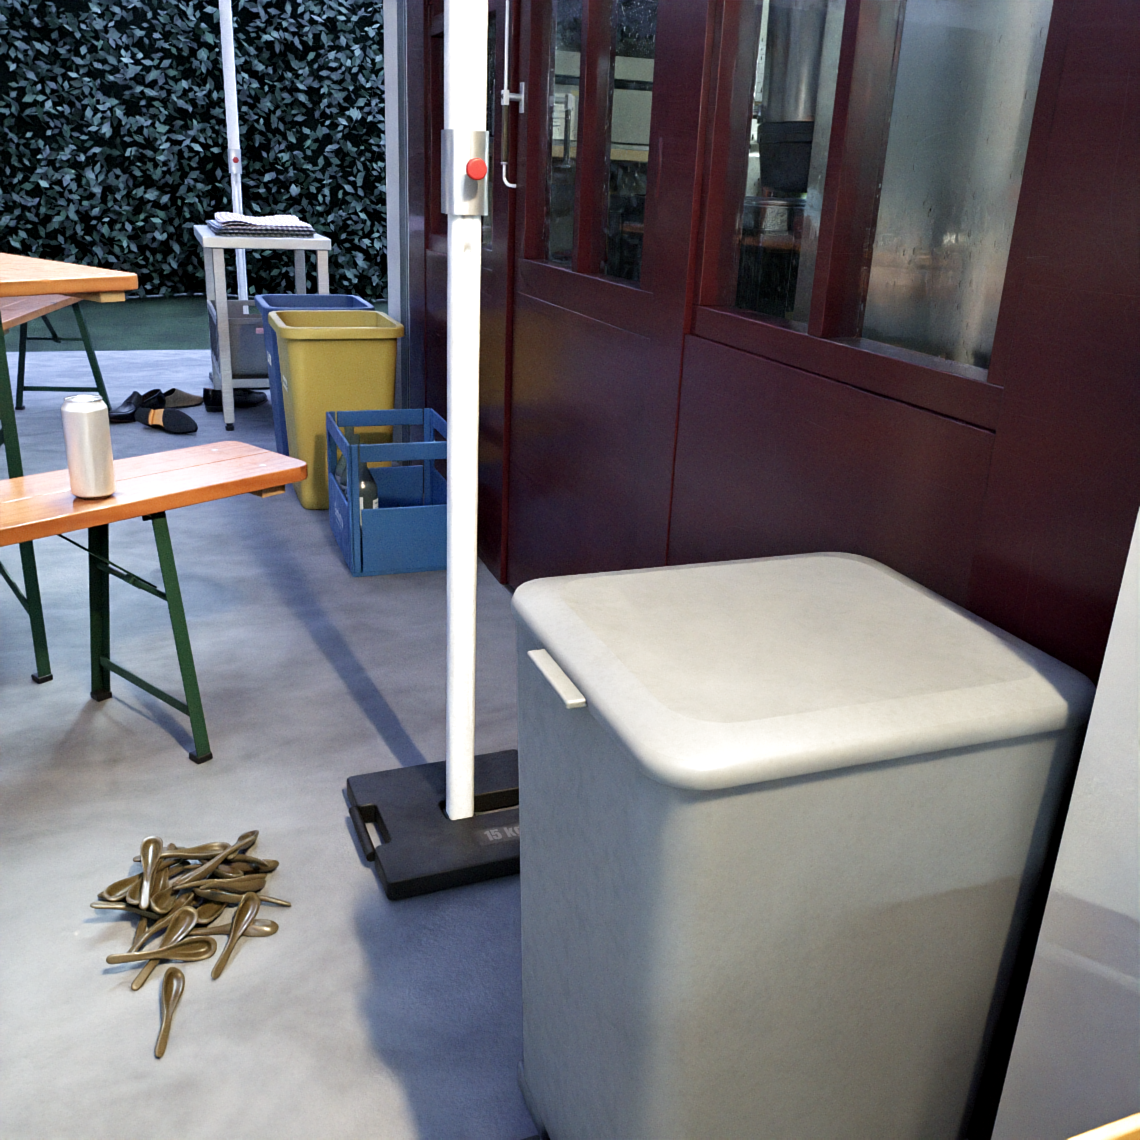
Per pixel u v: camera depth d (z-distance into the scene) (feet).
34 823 5.468
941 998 3.025
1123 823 2.583
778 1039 2.835
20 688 6.834
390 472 10.049
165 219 24.692
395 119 11.110
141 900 4.659
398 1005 4.388
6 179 24.074
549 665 2.914
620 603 3.186
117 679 7.010
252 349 13.539
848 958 2.814
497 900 5.049
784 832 2.557
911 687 2.732
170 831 5.453
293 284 27.046
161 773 5.963
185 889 5.026
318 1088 3.976
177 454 6.462
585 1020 3.116
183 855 5.006
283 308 11.131
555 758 3.098
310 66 25.054
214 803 5.708
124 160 24.511
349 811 5.528
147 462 6.264
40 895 4.940
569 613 3.104
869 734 2.538
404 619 8.147
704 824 2.459
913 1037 3.046
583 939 3.046
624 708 2.598
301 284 15.400
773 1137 2.986
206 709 6.679
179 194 24.734
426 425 10.013
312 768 6.081
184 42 23.518
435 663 7.444
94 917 4.814
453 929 4.842
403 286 11.418
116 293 6.681
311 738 6.398
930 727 2.594
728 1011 2.723
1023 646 3.043
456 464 4.836
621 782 2.615
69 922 4.775
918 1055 3.087
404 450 8.696
